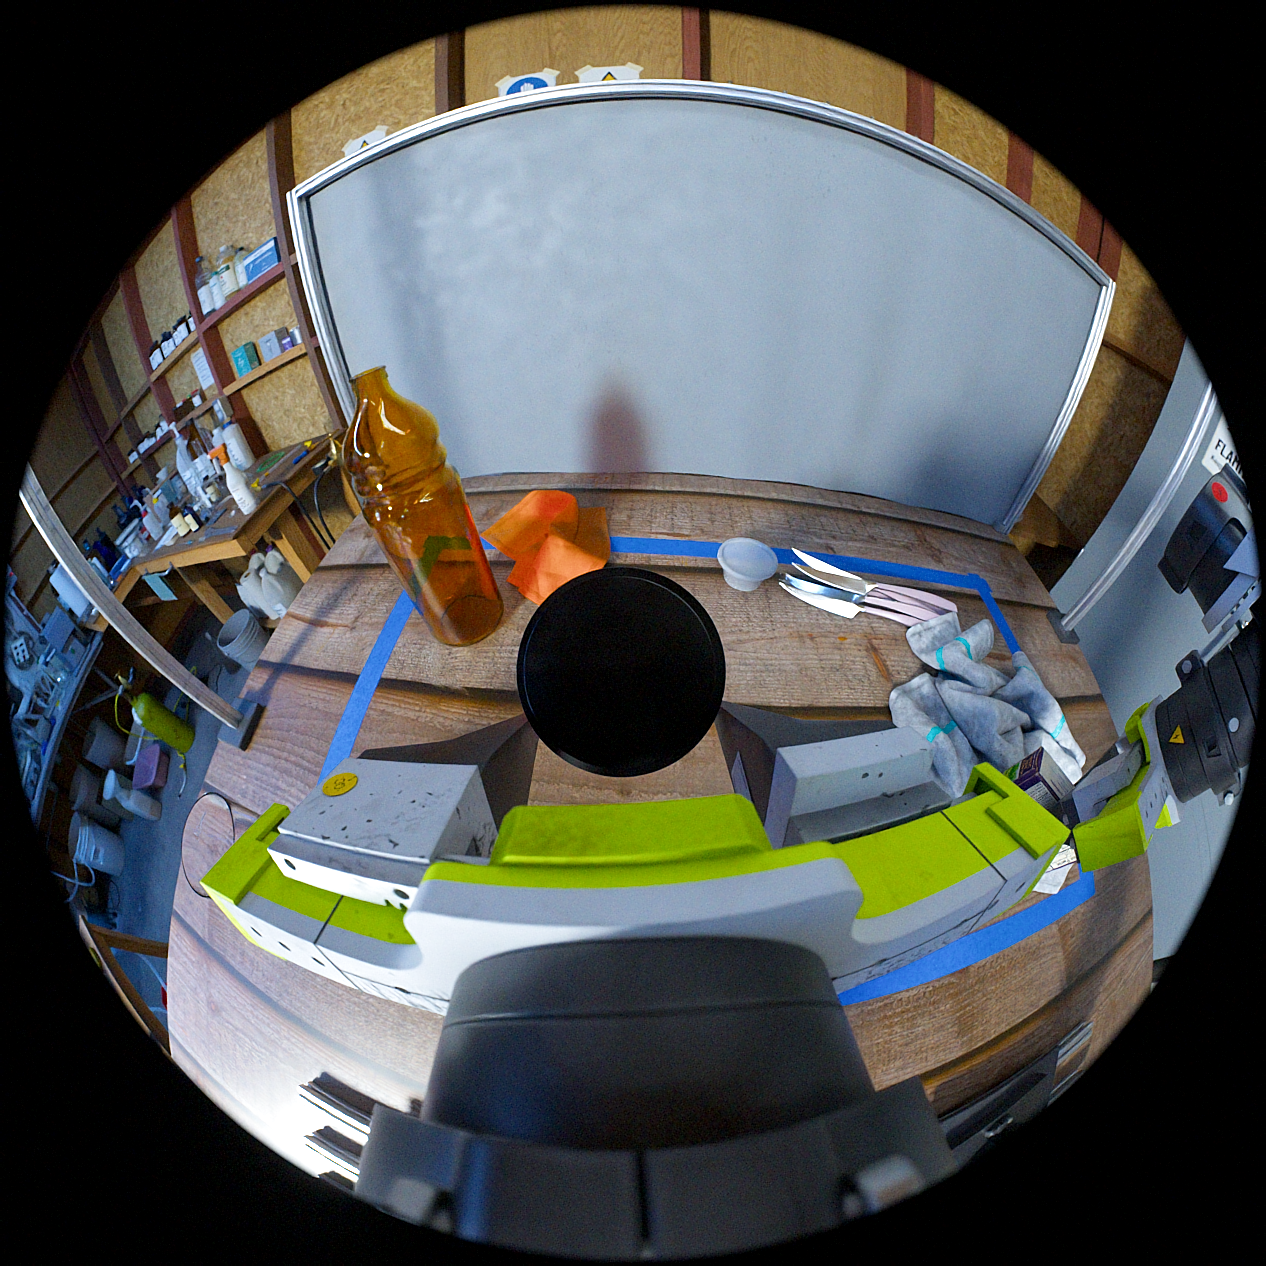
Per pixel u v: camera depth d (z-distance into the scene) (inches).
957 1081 3.33
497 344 16.22
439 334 15.38
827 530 19.13
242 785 9.93
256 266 17.00
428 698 12.97
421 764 2.91
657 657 4.38
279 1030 4.35
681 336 15.80
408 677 13.52
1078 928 5.15
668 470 22.48
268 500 28.83
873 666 13.66
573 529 17.84
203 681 52.63
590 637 4.46
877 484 21.18
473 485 22.29
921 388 15.31
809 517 19.83
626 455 21.71
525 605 15.75
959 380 14.05
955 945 6.82
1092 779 3.28
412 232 10.27
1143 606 11.74
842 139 5.47
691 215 10.55
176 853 29.05
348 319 13.51
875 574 17.02
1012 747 8.34
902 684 13.09
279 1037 4.15
